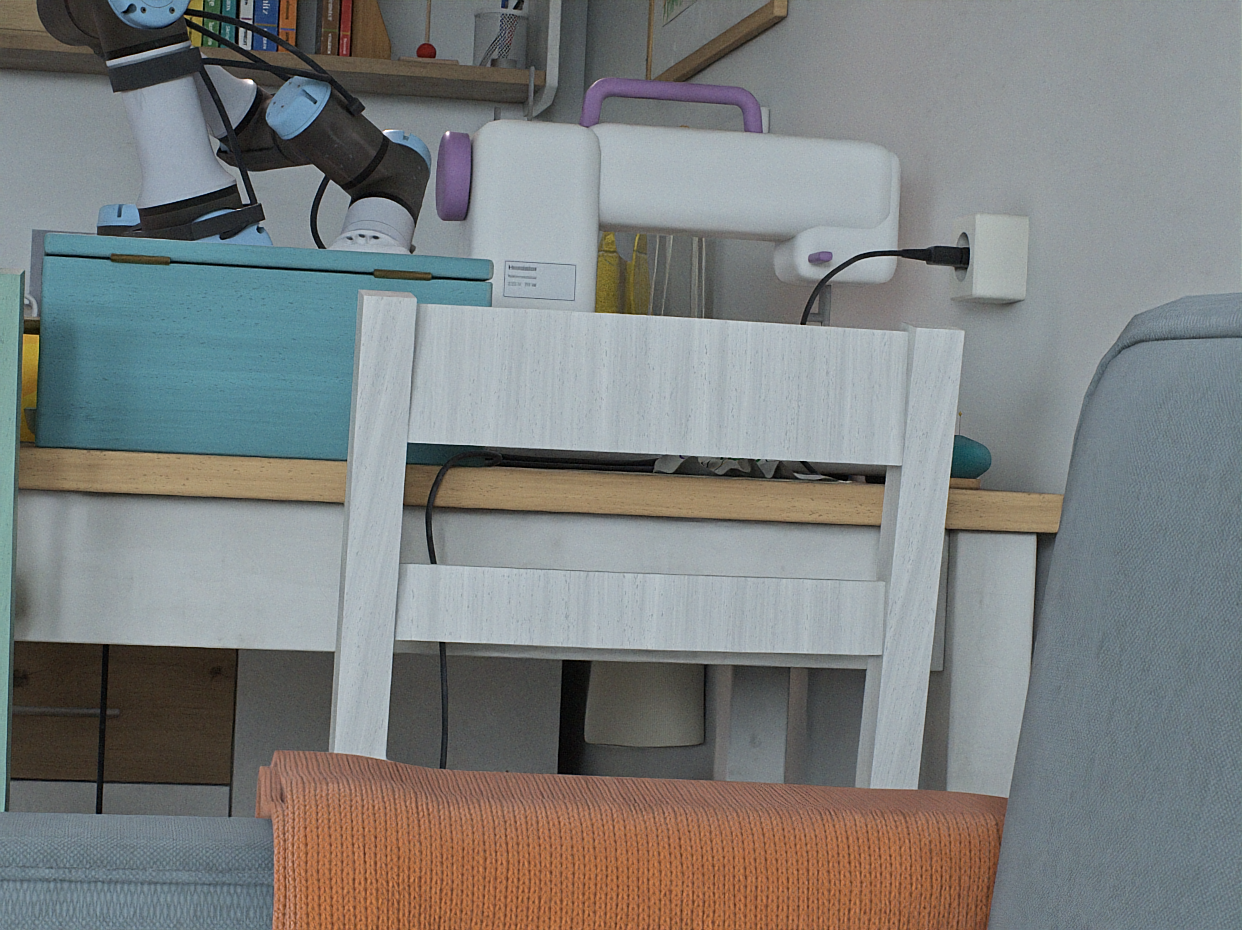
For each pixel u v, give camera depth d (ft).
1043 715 3.393
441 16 13.536
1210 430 3.117
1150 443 3.238
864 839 3.599
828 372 5.896
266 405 6.076
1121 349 3.501
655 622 5.880
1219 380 3.152
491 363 5.743
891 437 5.945
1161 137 5.939
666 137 7.182
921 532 5.987
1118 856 3.117
